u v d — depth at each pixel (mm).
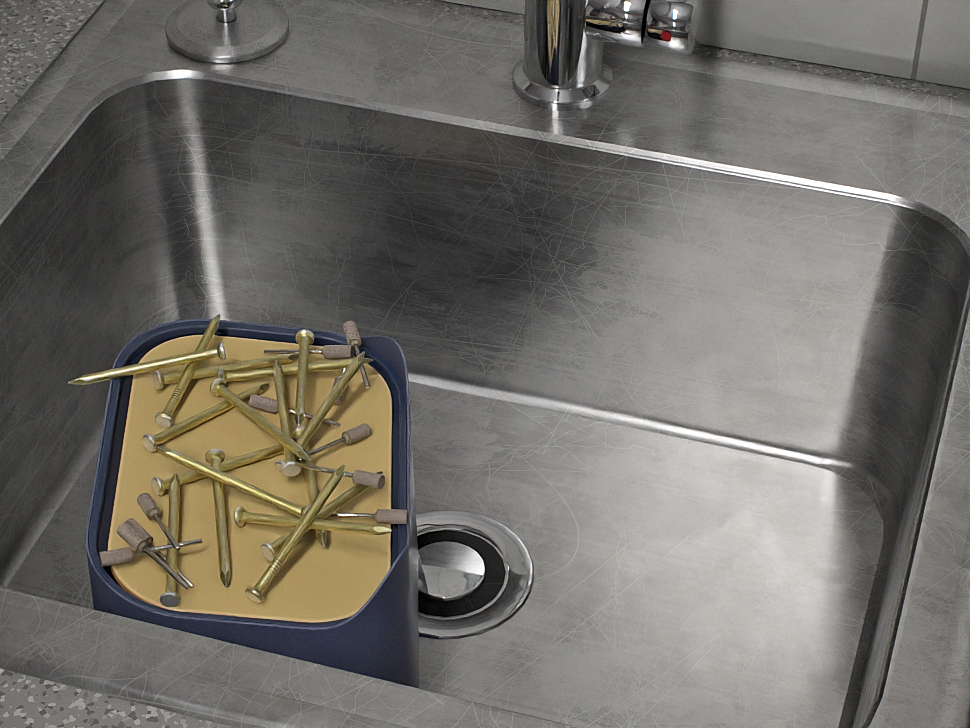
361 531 937
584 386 1196
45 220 1098
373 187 1161
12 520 1111
